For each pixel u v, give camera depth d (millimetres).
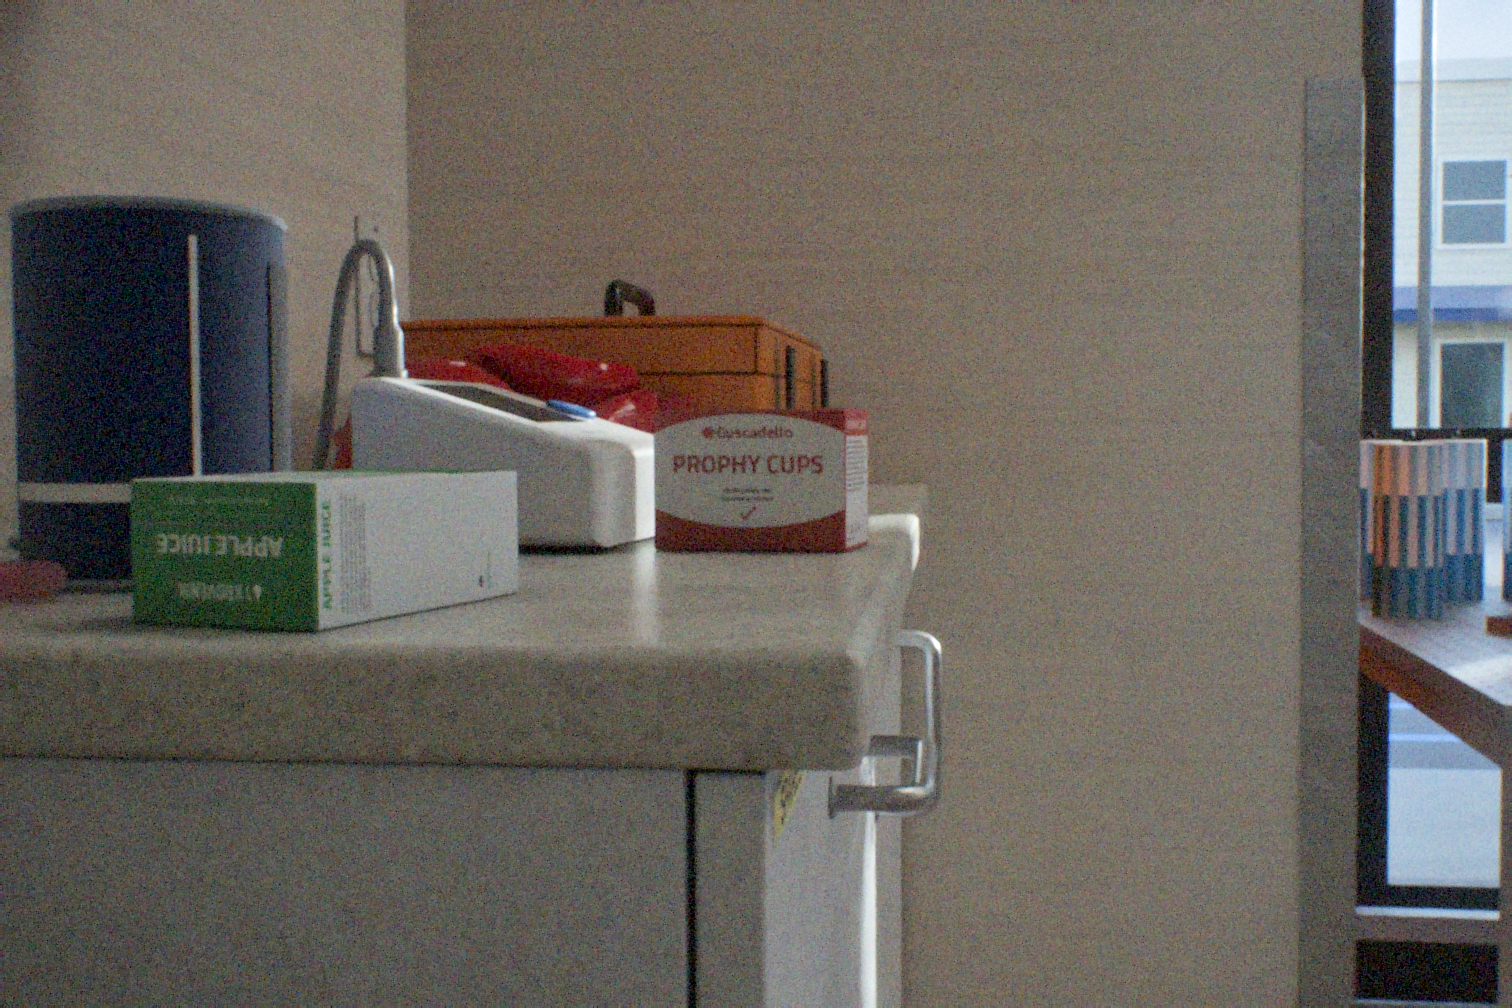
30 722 420
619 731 402
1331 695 1405
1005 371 1428
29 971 429
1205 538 1413
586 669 402
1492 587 2262
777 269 1447
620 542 708
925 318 1434
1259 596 1410
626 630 436
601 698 402
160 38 1022
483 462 694
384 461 704
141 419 542
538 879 411
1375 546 1944
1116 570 1424
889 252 1435
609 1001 410
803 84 1438
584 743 403
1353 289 1388
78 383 541
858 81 1432
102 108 952
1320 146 1386
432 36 1475
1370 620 1902
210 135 1091
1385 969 2606
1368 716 2592
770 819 415
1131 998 1438
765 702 397
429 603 484
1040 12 1411
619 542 707
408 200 1485
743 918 406
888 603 537
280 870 419
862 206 1436
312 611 434
